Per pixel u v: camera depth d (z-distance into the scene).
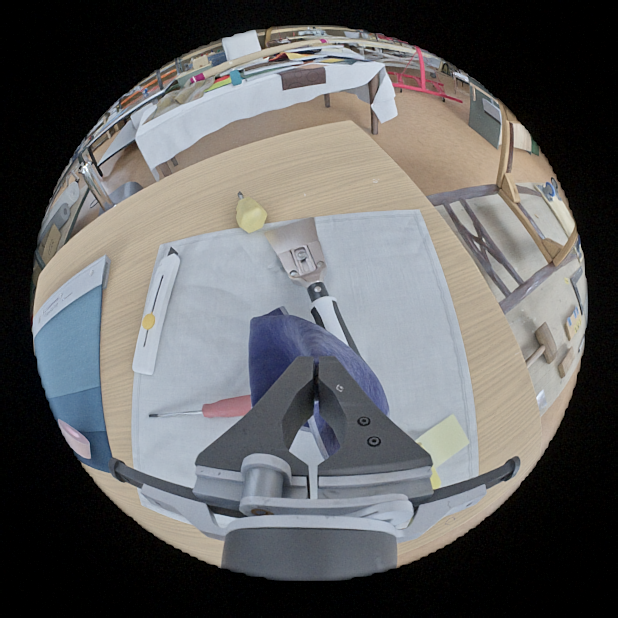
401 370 0.246
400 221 0.326
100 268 0.343
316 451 0.221
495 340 0.244
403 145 1.854
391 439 0.097
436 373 0.239
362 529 0.053
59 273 0.396
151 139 1.189
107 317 0.317
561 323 0.552
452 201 0.718
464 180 1.618
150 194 0.435
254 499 0.064
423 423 0.220
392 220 0.328
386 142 1.887
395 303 0.277
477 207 0.780
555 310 0.576
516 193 0.645
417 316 0.268
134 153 2.598
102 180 2.478
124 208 0.434
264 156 0.429
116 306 0.323
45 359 0.297
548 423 0.820
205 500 0.077
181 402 0.254
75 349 0.296
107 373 0.278
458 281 0.280
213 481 0.081
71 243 0.433
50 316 0.323
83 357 0.288
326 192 0.365
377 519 0.058
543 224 0.725
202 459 0.088
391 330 0.265
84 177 1.030
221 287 0.311
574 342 0.506
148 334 0.280
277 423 0.109
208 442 0.233
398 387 0.239
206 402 0.252
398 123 2.047
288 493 0.079
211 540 0.178
